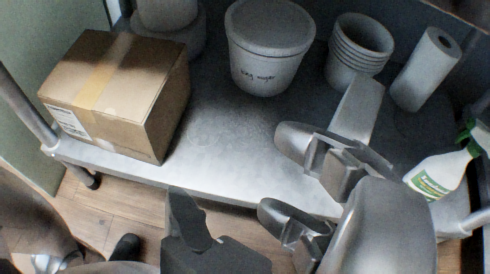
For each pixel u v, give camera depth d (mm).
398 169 620
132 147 549
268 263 96
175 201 125
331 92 718
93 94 476
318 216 571
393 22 738
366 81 566
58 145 608
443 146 659
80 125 533
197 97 690
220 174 598
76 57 522
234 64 644
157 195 878
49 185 805
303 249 158
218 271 89
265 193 582
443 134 678
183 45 539
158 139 544
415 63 598
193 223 111
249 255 98
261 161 616
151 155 554
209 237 104
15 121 604
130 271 206
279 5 612
